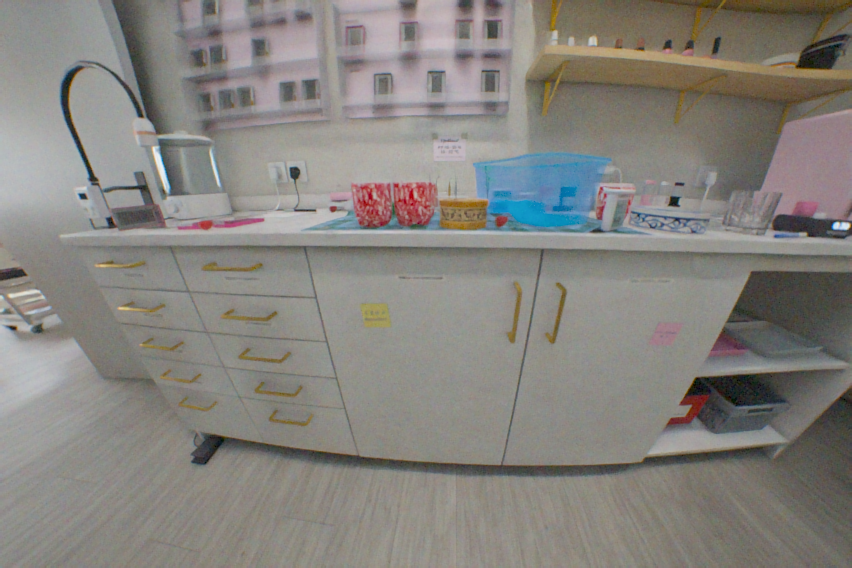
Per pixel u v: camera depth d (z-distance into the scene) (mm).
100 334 956
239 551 537
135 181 746
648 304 470
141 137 462
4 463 677
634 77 644
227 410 694
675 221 421
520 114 762
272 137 826
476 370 559
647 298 465
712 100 697
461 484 736
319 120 799
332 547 569
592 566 523
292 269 483
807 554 501
